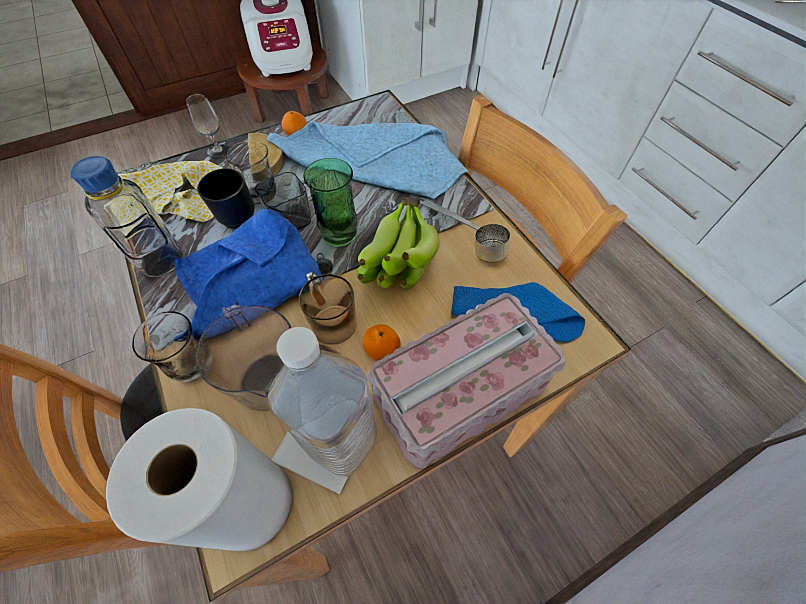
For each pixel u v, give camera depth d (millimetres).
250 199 804
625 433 1342
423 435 512
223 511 372
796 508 725
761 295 1403
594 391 1418
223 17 2085
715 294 1599
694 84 1321
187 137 2143
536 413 967
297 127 954
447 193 887
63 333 1527
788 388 1427
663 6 1308
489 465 1287
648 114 1496
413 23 1907
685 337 1531
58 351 1488
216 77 2264
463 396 539
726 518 886
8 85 2389
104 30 1893
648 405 1392
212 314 692
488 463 1290
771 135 1199
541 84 1879
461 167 923
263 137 939
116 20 1895
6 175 1982
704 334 1538
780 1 1122
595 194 744
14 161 2036
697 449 1316
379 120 1023
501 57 2035
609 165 1732
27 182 1957
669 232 1666
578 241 783
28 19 2813
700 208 1466
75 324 1548
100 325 1546
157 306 731
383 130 977
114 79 2427
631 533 1190
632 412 1379
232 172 793
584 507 1225
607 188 1849
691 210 1498
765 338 1498
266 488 459
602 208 724
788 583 535
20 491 565
